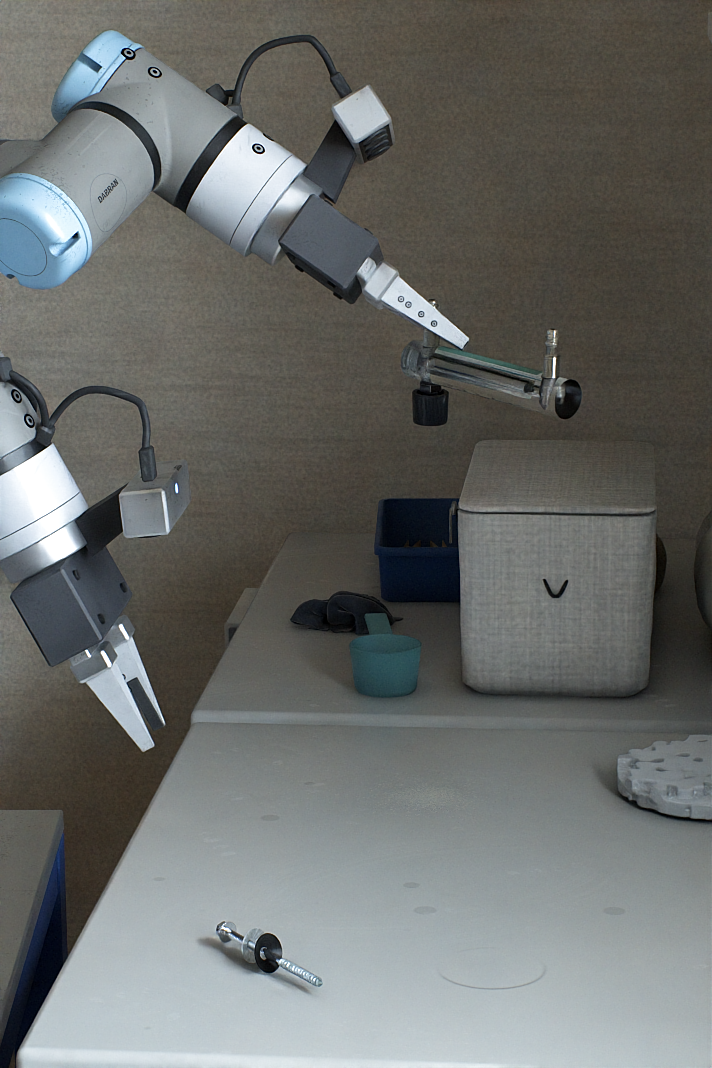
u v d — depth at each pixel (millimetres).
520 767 1923
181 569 2832
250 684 2129
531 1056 1446
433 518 2544
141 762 2884
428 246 2731
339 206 2731
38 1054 1459
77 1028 1486
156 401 2795
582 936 1611
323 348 2765
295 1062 1445
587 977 1551
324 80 2705
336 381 2771
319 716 2052
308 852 1756
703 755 1879
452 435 2772
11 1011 1655
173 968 1568
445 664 2180
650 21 2660
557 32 2671
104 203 1480
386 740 1986
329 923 1635
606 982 1543
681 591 2401
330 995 1528
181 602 2840
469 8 2675
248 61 1548
